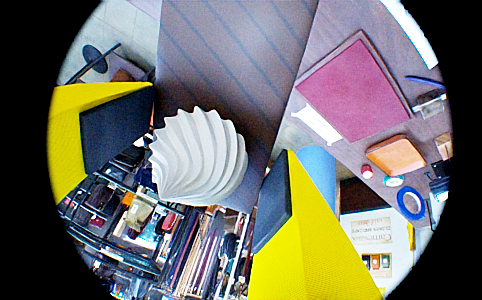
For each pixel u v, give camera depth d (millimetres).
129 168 1624
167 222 1316
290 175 56
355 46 298
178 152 52
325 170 1756
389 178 557
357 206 1957
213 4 53
